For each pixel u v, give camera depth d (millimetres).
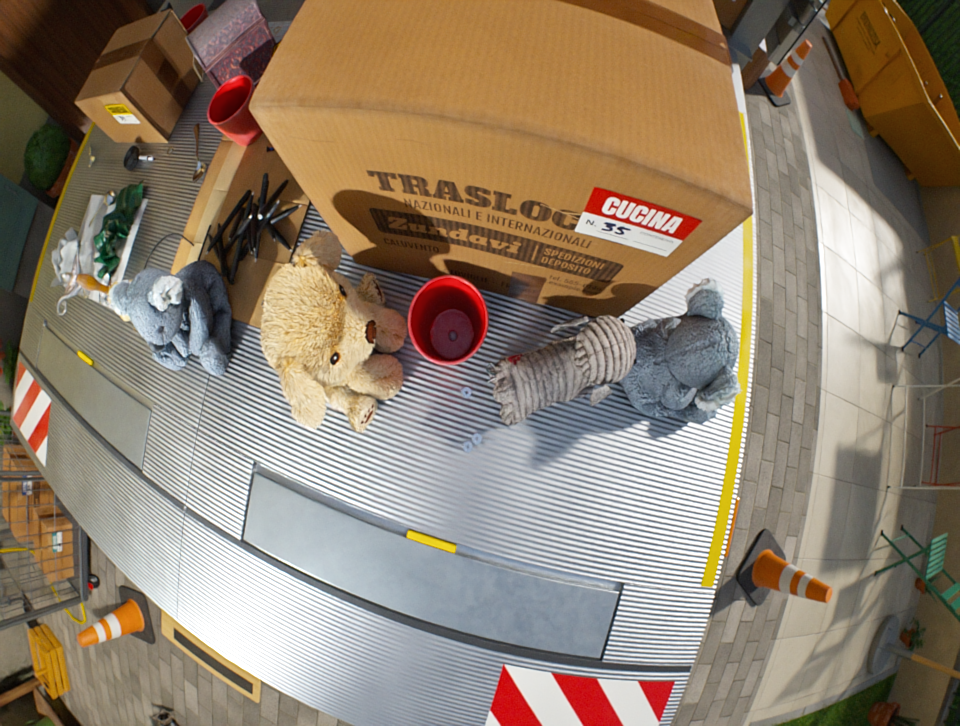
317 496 542
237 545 511
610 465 550
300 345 330
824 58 1935
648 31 267
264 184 544
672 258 351
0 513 981
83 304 567
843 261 1584
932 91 1307
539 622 510
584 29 263
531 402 467
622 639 504
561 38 260
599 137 244
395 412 555
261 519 522
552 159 265
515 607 514
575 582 531
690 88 258
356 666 488
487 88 248
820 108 1794
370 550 522
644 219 302
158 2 1679
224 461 533
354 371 468
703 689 1220
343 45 255
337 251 408
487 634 506
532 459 549
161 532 504
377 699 479
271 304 334
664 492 544
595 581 532
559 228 358
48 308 562
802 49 1370
